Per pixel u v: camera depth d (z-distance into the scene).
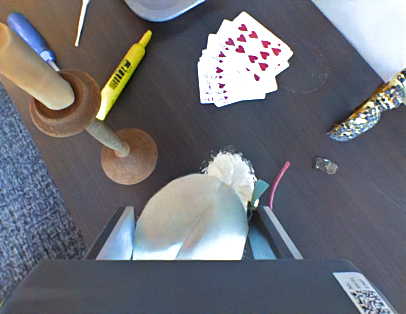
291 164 0.278
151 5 0.316
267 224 0.123
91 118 0.148
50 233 1.023
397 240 0.259
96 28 0.318
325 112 0.290
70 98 0.141
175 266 0.076
